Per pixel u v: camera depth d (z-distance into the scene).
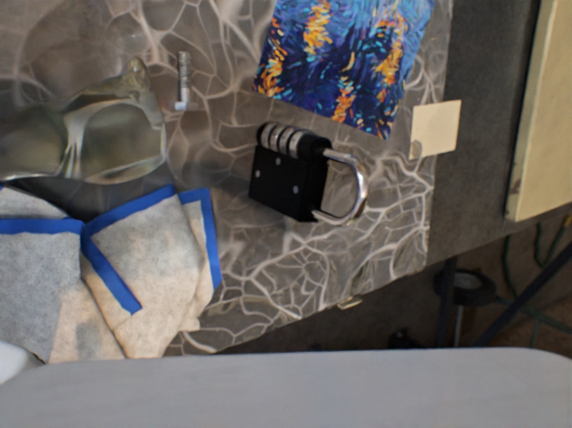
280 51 0.348
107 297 0.303
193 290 0.334
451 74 0.463
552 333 2.718
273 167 0.340
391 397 0.060
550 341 2.650
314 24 0.358
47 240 0.273
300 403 0.060
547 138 0.557
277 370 0.069
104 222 0.303
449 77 0.463
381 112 0.423
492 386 0.063
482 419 0.055
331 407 0.059
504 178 0.568
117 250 0.308
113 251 0.307
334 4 0.363
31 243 0.271
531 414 0.056
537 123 0.536
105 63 0.285
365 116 0.413
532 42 0.523
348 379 0.065
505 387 0.062
